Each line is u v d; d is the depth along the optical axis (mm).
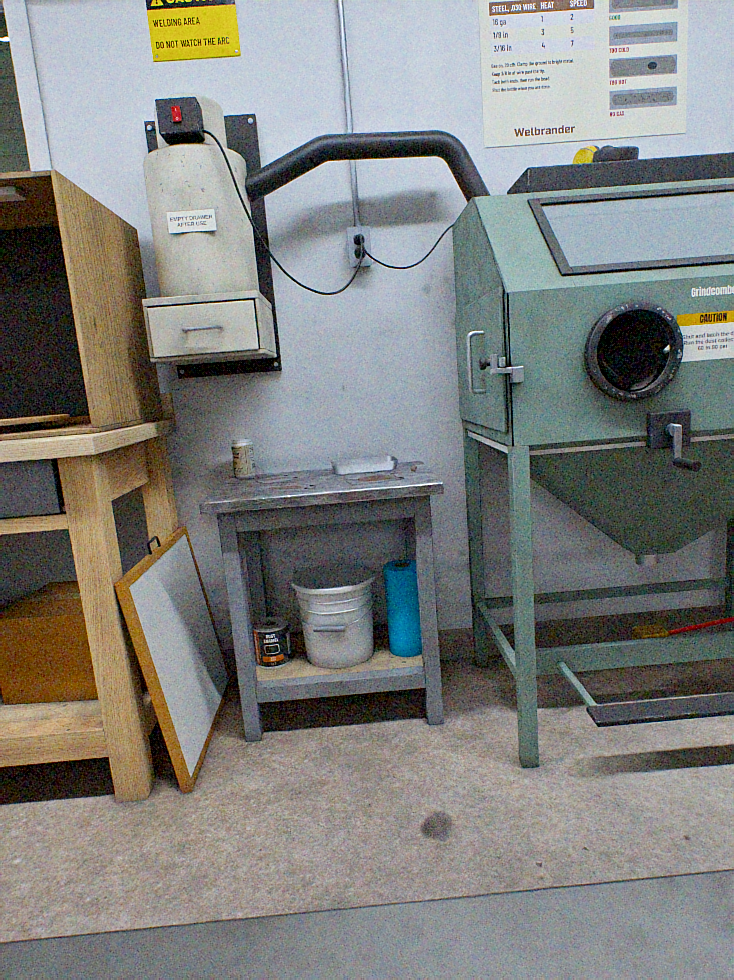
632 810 1341
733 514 1582
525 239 1418
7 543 1986
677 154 1848
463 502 2018
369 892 1183
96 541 1385
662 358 1911
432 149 1685
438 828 1334
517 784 1455
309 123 1795
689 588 2027
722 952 117
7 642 1589
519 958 119
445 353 1929
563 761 1525
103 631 1424
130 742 1477
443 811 1385
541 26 1769
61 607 1631
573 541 2056
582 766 1500
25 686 1611
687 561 2084
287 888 1208
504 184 1845
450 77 1787
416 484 1556
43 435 1395
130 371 1648
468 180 1700
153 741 1760
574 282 1315
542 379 1338
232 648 2080
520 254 1383
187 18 1732
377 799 1442
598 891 132
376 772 1541
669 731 1612
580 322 1319
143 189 1810
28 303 1714
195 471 1967
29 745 1469
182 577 1831
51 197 1435
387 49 1767
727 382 1355
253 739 1716
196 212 1548
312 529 2016
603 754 1539
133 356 1681
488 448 1989
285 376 1923
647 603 2106
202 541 2009
